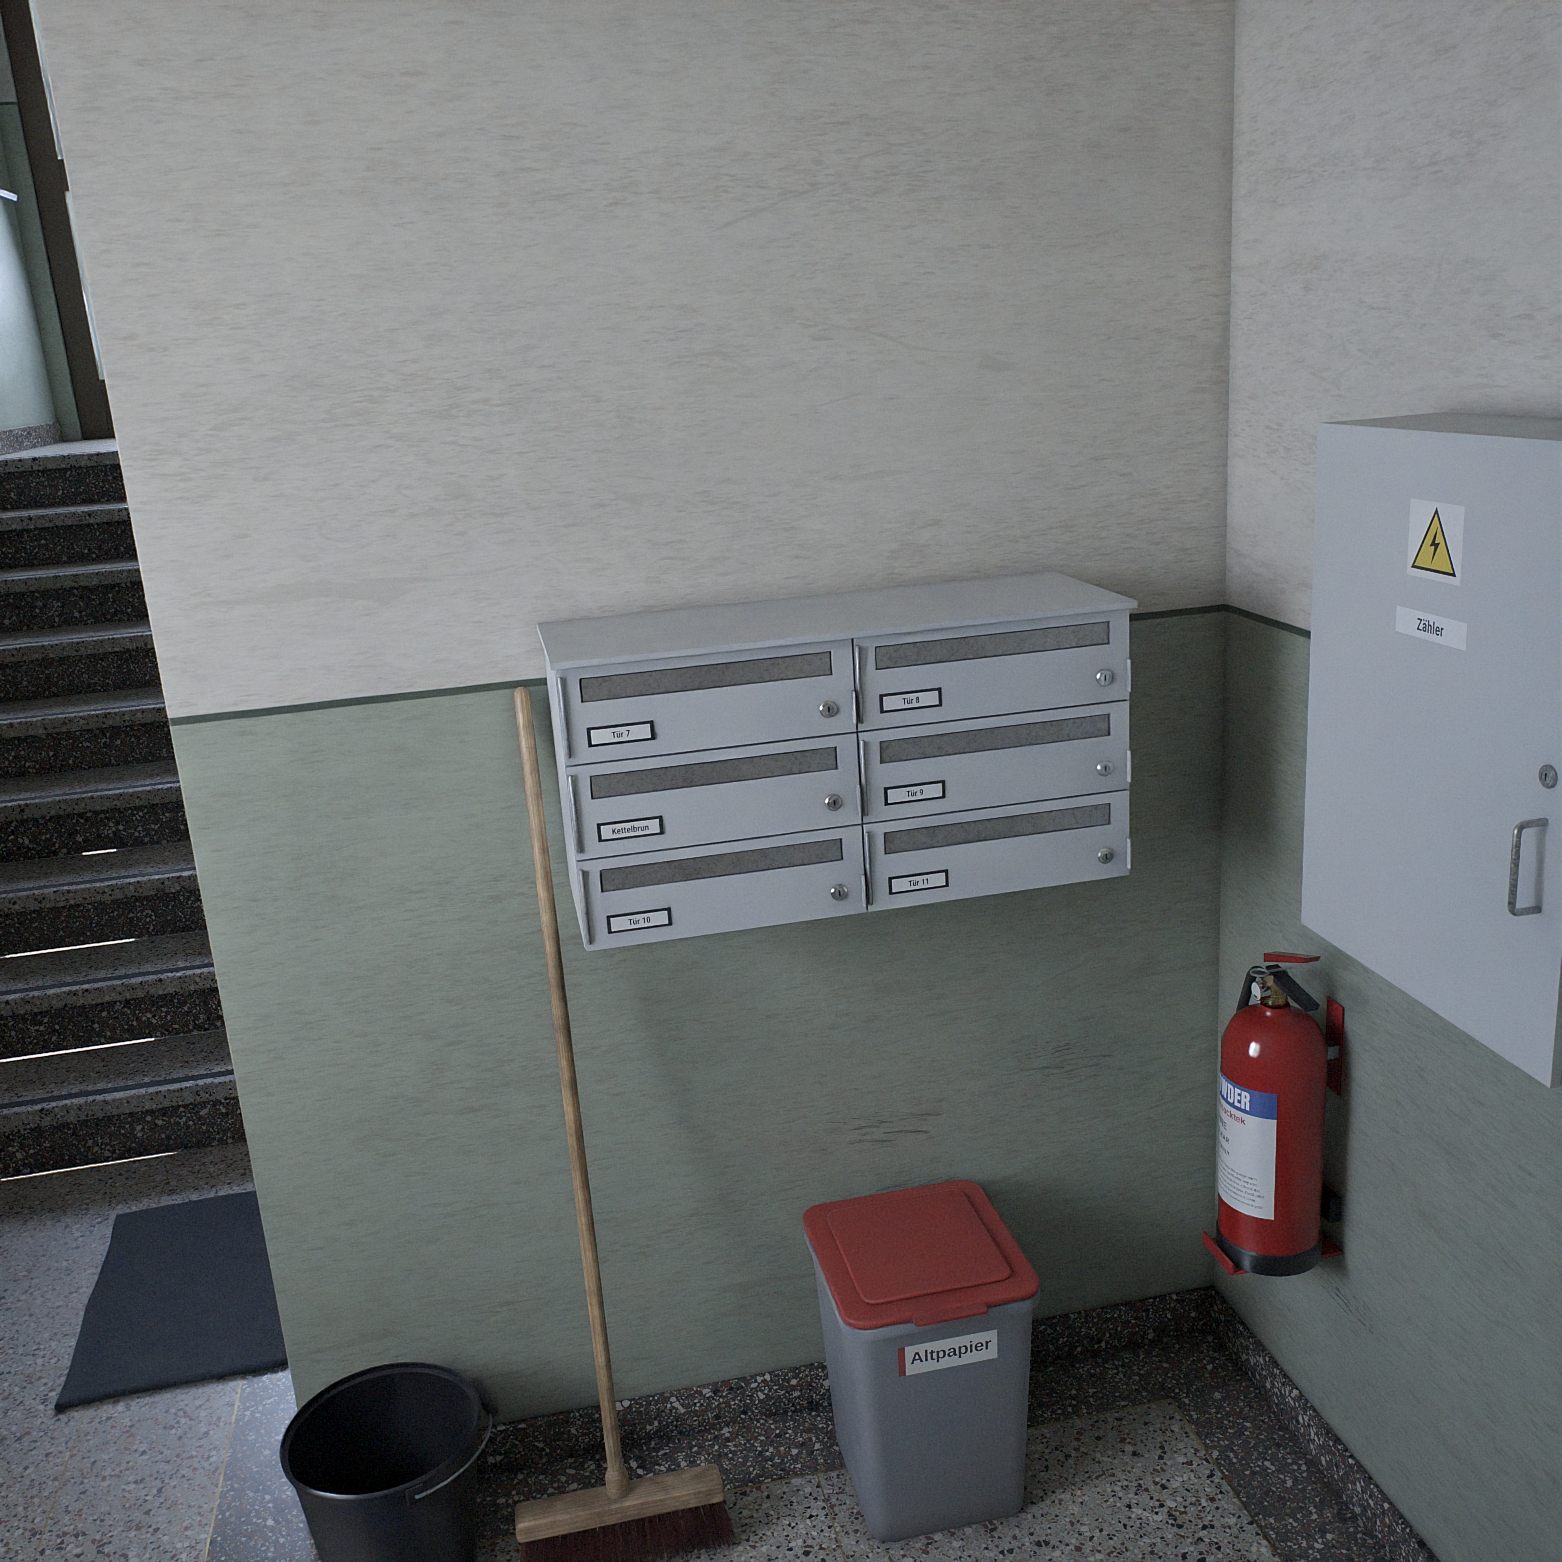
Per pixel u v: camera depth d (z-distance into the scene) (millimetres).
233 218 1921
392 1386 2354
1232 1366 2604
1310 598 2102
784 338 2101
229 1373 2756
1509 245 1627
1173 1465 2391
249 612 2051
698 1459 2474
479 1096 2307
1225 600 2343
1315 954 2206
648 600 2159
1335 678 1768
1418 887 1655
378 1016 2240
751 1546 2289
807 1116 2433
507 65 1939
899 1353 2169
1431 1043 1947
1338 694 1765
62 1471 2548
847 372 2131
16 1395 2748
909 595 2147
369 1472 2358
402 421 2027
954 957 2411
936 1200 2405
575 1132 2196
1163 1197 2618
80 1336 2888
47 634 4678
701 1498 2254
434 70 1923
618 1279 2441
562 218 2001
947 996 2427
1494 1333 1889
